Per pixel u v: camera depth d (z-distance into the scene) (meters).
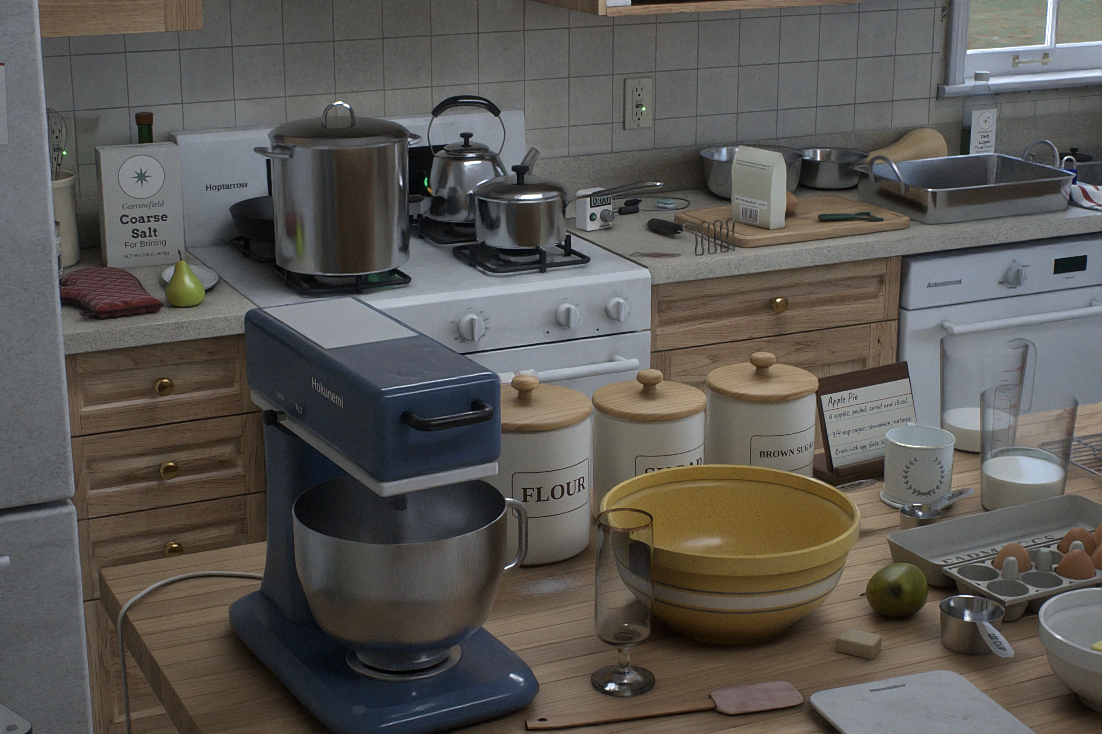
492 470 1.798
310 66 3.916
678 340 3.765
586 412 2.218
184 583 2.183
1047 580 2.130
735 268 3.744
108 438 3.310
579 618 2.091
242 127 3.862
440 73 4.043
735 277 3.785
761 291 3.830
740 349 3.835
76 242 3.654
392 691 1.837
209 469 3.414
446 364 1.798
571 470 2.214
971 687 1.890
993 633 1.958
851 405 2.526
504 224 3.603
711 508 2.188
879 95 4.543
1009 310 4.097
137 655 2.073
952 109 4.646
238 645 2.024
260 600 2.044
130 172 3.597
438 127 3.995
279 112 3.913
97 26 3.390
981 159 4.374
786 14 4.374
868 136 4.547
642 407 2.291
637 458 2.292
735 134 4.398
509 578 2.198
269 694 1.914
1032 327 4.138
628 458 2.296
